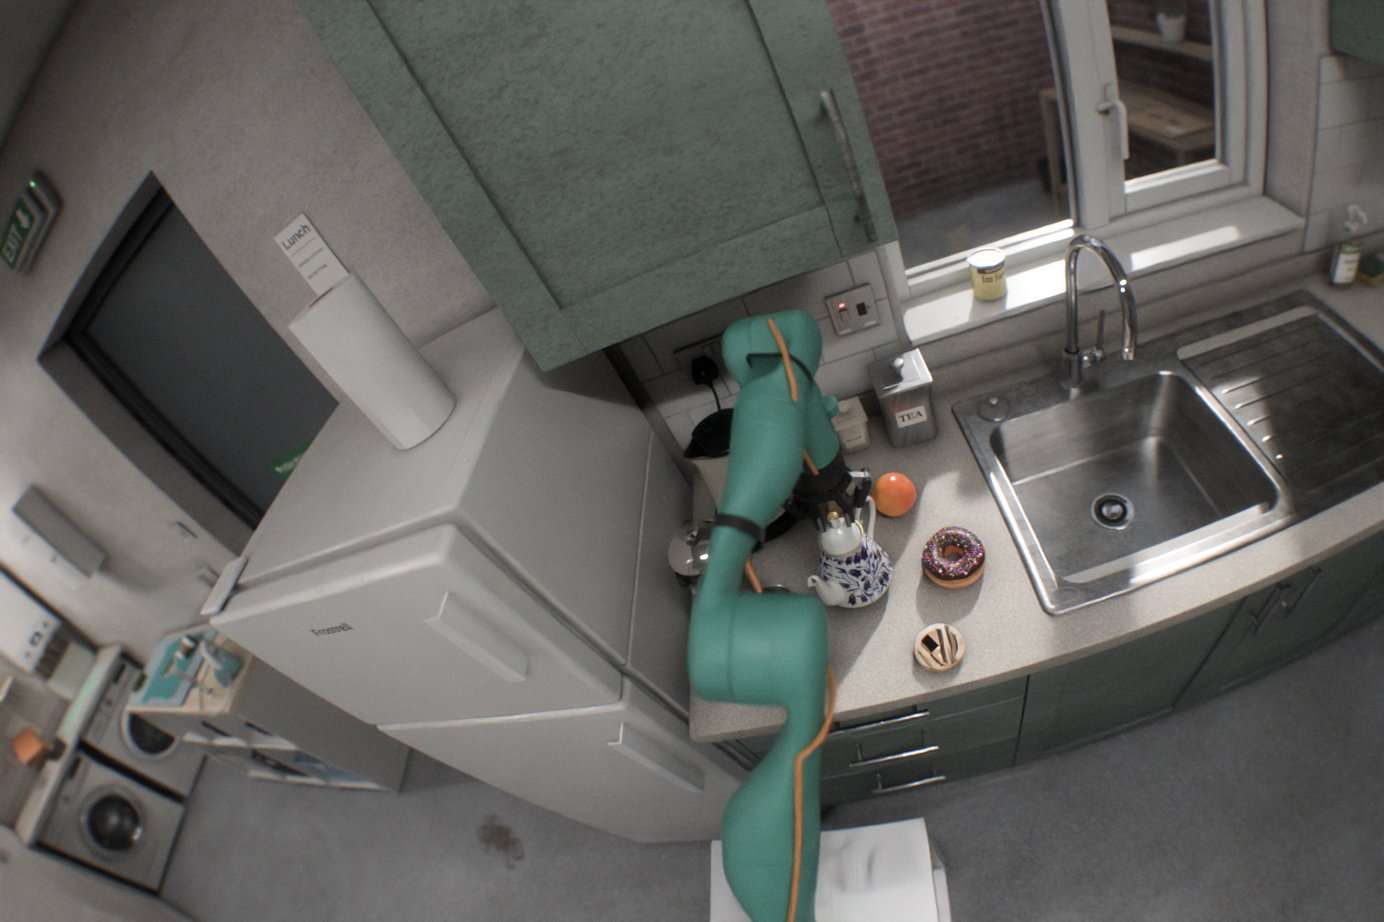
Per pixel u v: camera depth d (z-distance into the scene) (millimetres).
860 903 701
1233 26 671
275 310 999
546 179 571
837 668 824
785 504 776
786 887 417
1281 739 949
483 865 1664
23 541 1442
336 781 2096
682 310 676
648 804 1140
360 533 606
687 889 1402
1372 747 772
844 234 606
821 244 615
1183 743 1100
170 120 702
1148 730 1175
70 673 2242
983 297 1026
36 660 1965
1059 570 928
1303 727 929
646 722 782
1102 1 707
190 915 1796
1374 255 782
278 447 1519
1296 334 799
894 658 796
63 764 1749
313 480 809
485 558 573
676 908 1368
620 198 588
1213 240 864
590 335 699
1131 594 687
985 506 907
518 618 594
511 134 535
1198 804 977
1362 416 626
